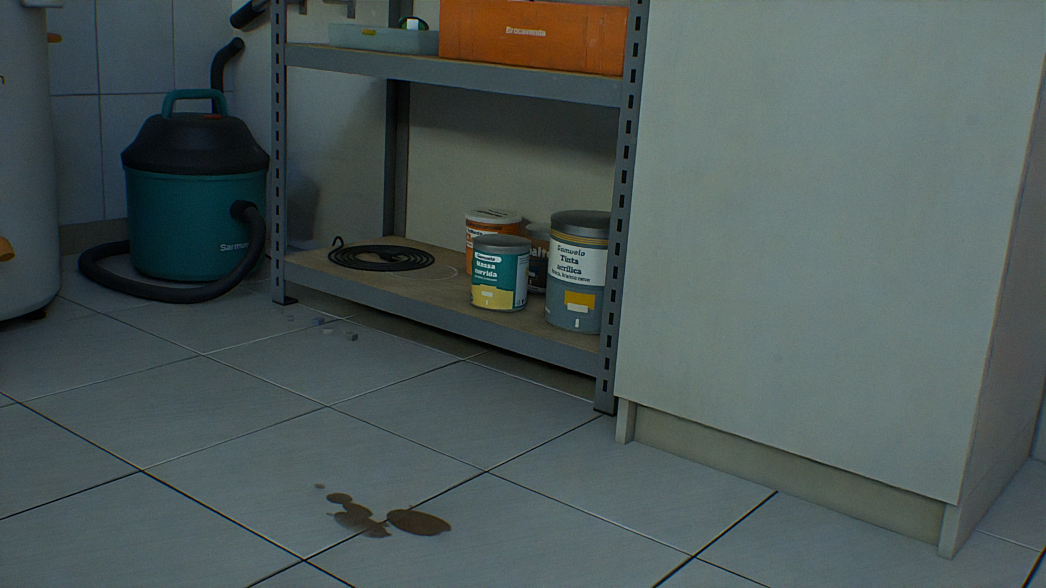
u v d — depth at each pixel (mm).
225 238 2199
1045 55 1084
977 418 1211
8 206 1775
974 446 1223
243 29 2602
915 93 1171
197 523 1233
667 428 1516
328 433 1512
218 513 1263
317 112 2485
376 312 2118
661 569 1198
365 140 2399
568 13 1626
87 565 1129
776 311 1326
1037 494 1465
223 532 1216
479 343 1965
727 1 1293
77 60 2318
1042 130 1146
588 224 1712
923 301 1207
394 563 1175
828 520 1347
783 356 1331
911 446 1246
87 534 1193
